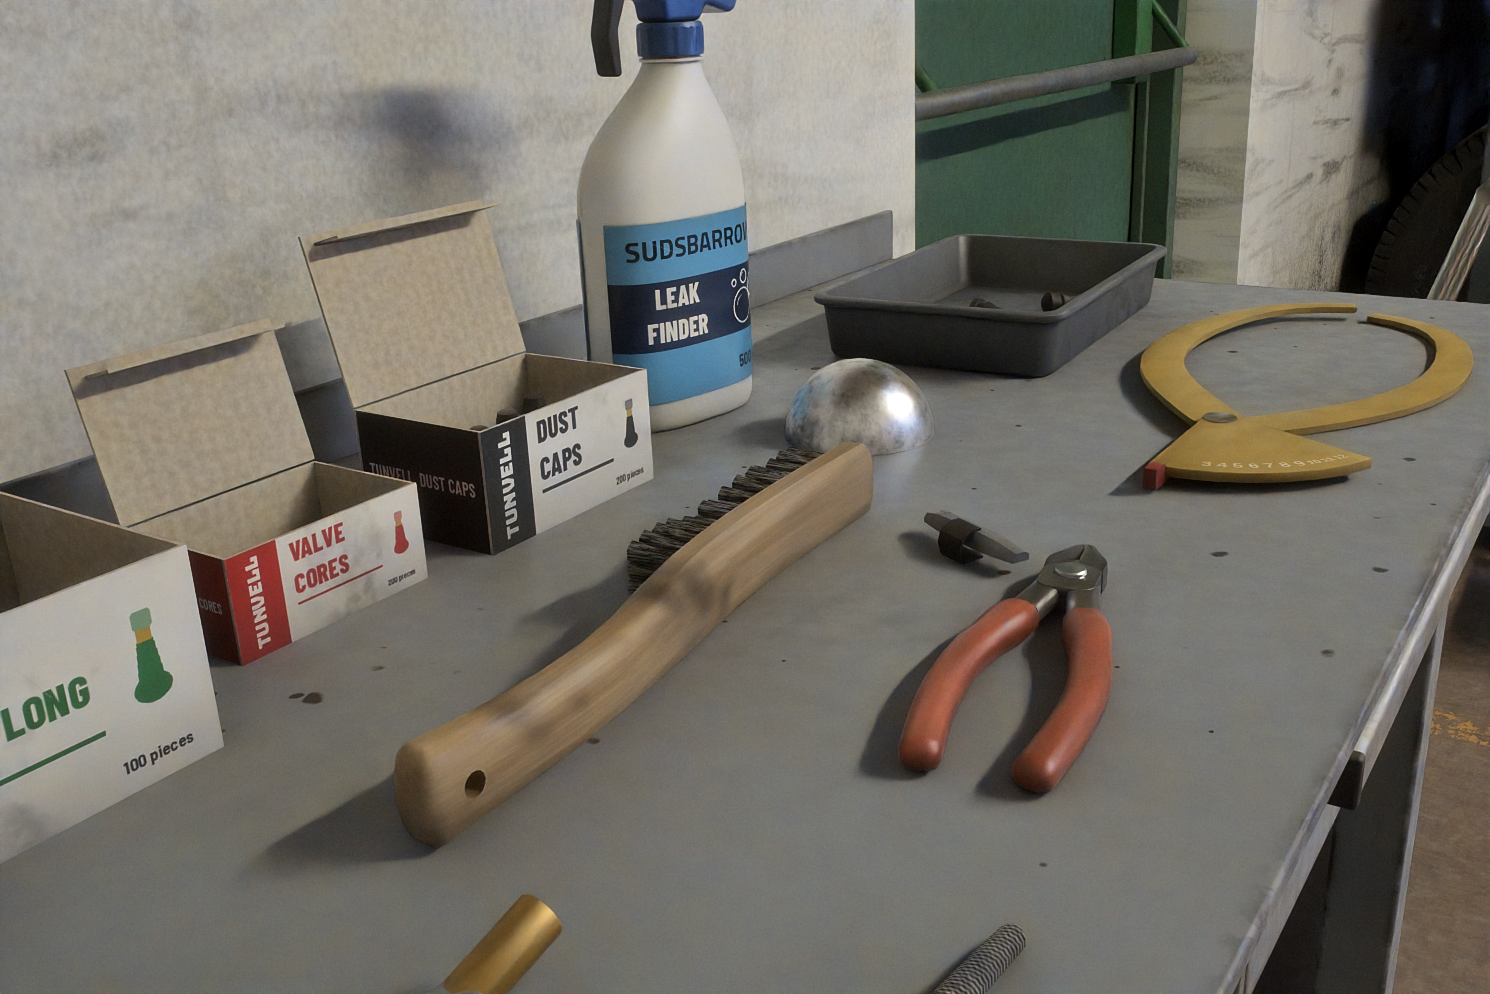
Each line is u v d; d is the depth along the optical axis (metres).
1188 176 2.119
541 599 0.540
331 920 0.355
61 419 0.599
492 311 0.676
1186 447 0.647
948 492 0.633
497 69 0.780
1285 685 0.450
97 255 0.601
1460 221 2.544
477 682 0.476
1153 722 0.432
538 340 0.827
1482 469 0.633
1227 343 0.864
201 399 0.544
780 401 0.784
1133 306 0.931
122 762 0.412
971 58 1.609
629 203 0.693
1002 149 1.717
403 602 0.543
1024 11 1.709
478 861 0.377
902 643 0.491
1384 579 0.524
